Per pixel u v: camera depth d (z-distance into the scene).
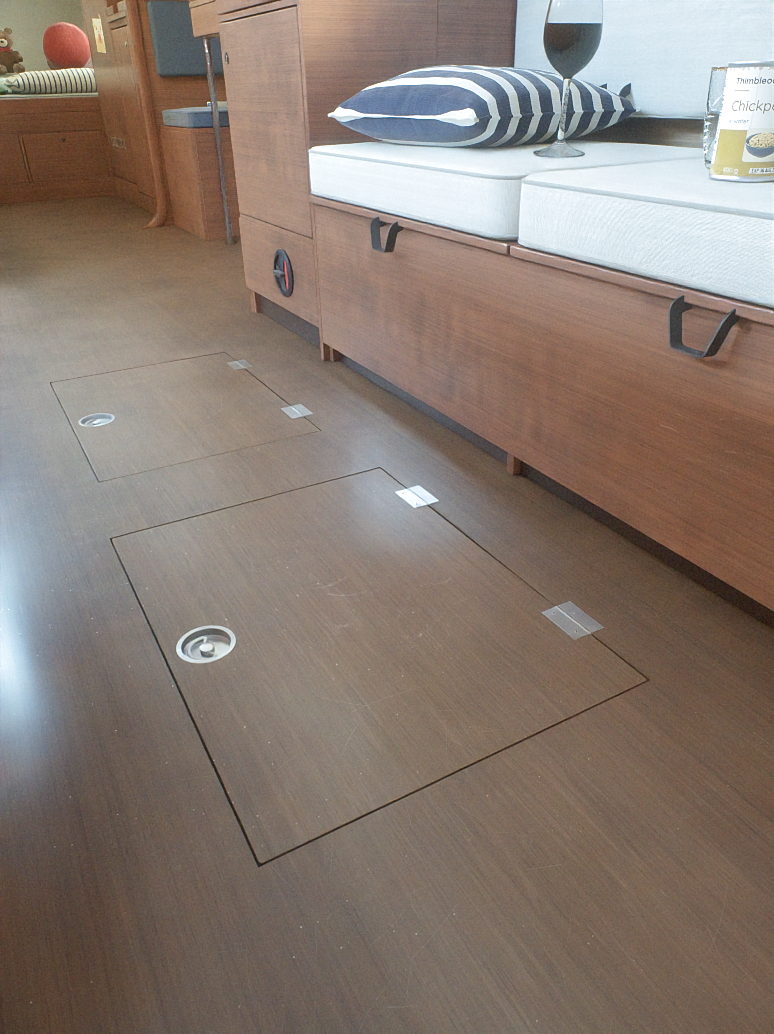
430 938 0.564
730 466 0.823
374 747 0.728
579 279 0.951
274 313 2.030
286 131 1.595
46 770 0.712
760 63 0.748
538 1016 0.516
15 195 4.319
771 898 0.586
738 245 0.727
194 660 0.843
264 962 0.552
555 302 1.001
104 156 4.453
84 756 0.726
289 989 0.535
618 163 1.086
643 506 0.955
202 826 0.654
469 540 1.052
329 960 0.552
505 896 0.592
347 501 1.158
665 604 0.915
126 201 4.313
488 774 0.697
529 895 0.592
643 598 0.926
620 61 1.393
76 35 4.718
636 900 0.587
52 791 0.690
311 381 1.630
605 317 0.929
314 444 1.344
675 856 0.619
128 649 0.863
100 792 0.688
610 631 0.872
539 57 1.566
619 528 1.049
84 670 0.833
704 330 0.807
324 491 1.188
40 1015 0.523
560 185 0.913
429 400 1.360
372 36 1.489
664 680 0.800
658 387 0.883
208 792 0.686
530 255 1.002
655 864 0.613
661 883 0.599
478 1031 0.508
